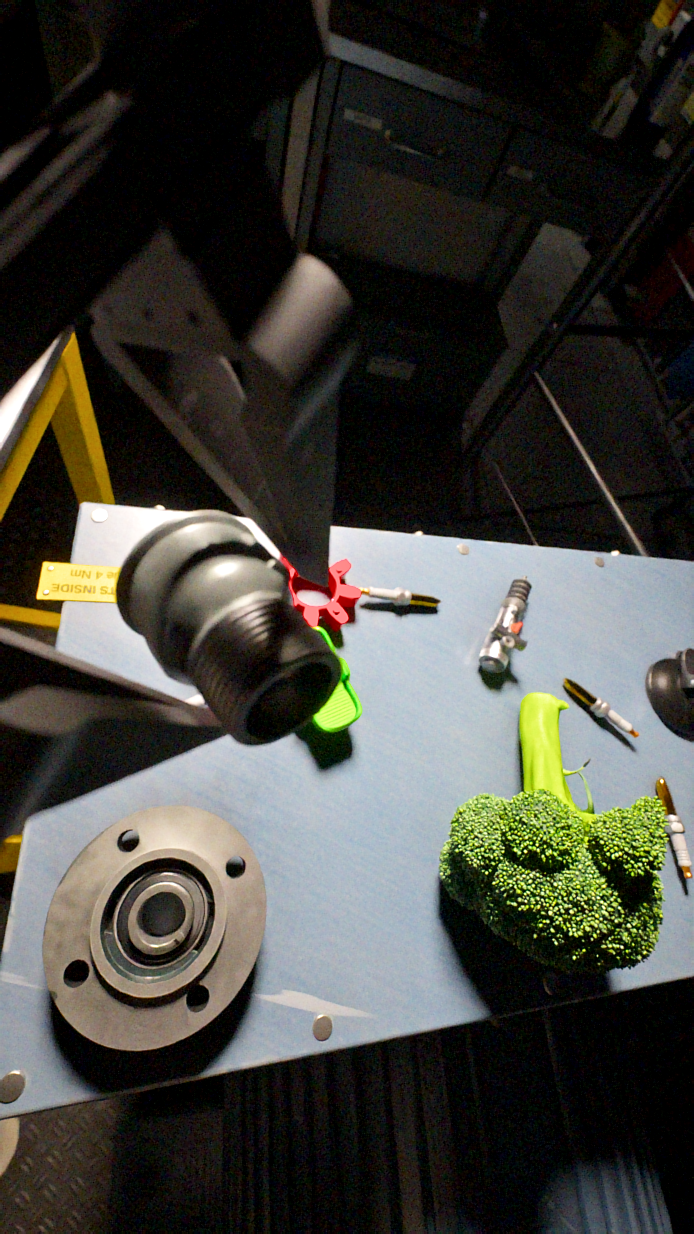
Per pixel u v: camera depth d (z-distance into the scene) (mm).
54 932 251
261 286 74
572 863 265
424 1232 430
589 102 1086
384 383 1710
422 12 1019
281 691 134
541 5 1133
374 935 317
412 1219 434
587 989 338
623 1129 506
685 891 388
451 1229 428
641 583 521
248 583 120
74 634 343
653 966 357
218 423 111
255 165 68
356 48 880
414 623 423
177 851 275
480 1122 452
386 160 1041
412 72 913
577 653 458
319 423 98
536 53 1105
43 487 1310
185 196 61
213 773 331
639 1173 512
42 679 99
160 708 108
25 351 57
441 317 1557
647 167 1076
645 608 507
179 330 80
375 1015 299
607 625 483
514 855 275
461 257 1639
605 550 1805
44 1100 247
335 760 356
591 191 1120
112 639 349
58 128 65
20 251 51
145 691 116
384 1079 469
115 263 62
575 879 256
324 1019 290
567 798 321
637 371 2400
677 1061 1146
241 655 107
